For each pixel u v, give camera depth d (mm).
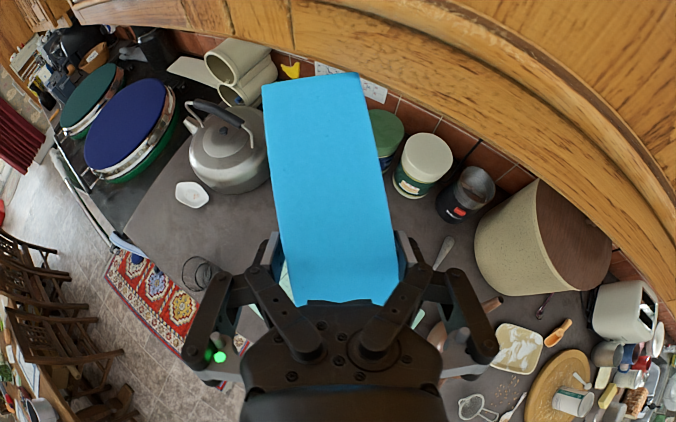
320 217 159
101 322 1191
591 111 78
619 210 110
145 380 1118
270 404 56
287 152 159
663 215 75
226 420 1112
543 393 450
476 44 89
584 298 555
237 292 128
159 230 550
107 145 539
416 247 162
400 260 157
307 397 55
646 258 113
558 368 471
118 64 786
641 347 462
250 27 150
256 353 90
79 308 1106
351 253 160
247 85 591
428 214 606
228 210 579
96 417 671
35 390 356
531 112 109
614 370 471
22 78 648
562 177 128
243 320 505
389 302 110
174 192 584
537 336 505
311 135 161
